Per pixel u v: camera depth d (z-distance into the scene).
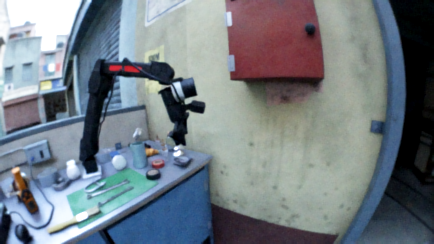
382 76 0.260
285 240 0.586
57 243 0.155
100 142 0.706
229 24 0.406
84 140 0.452
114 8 1.203
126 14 0.916
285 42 0.337
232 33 0.411
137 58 0.907
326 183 0.447
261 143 0.570
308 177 0.487
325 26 0.336
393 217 0.546
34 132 0.376
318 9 0.327
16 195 0.182
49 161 0.448
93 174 0.482
